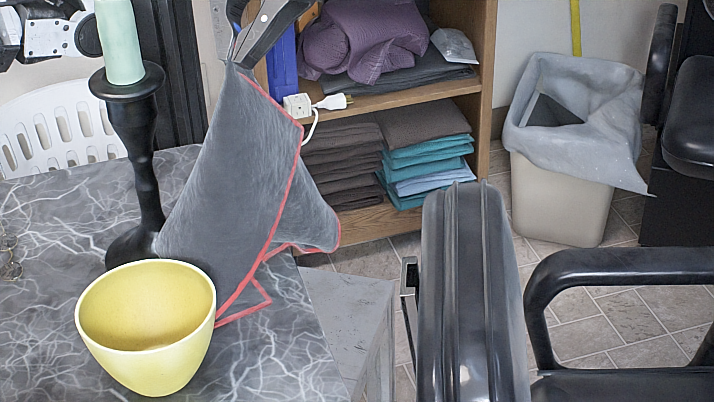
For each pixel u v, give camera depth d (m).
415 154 2.216
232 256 0.794
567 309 2.178
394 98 2.096
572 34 2.516
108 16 0.723
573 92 2.473
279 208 0.809
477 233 1.029
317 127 2.127
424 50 2.113
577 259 1.307
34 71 2.217
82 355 0.779
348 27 1.995
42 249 0.886
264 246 0.804
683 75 2.218
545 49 2.603
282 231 0.853
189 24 1.155
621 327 2.128
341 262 2.327
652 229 2.180
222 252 0.792
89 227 0.910
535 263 2.304
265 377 0.755
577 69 2.438
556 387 1.344
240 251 0.795
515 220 2.364
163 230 0.811
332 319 1.489
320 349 0.777
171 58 1.129
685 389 1.334
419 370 0.903
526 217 2.336
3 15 1.134
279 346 0.781
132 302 0.768
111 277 0.751
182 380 0.727
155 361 0.688
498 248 1.016
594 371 1.374
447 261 1.004
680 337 2.098
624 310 2.170
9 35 1.128
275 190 0.802
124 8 0.724
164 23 1.103
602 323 2.139
